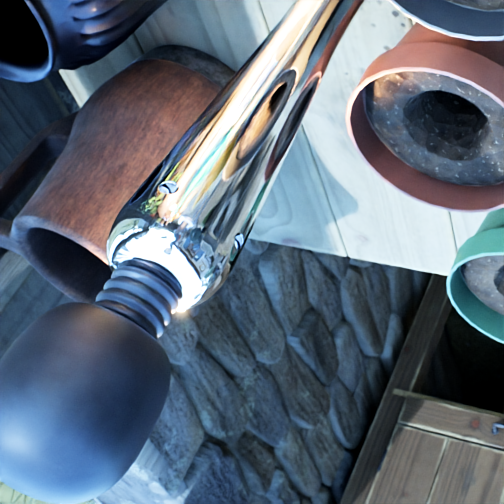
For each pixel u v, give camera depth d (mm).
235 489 1490
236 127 375
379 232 741
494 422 1894
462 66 437
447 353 2590
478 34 410
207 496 1400
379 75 450
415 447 1886
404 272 2104
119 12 539
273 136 386
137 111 586
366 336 1930
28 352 300
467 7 423
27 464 287
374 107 493
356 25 569
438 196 523
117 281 335
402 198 694
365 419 2023
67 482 292
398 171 524
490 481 1808
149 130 582
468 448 1864
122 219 345
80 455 290
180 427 1293
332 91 626
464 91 460
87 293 621
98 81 715
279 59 406
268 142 383
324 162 693
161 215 340
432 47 446
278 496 1642
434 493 1811
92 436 292
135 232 338
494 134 477
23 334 311
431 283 2194
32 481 291
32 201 565
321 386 1754
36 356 298
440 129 511
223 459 1420
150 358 315
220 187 357
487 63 442
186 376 1309
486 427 1889
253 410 1528
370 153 512
